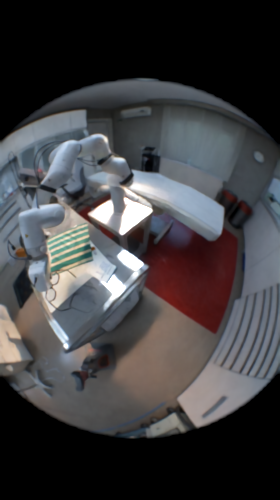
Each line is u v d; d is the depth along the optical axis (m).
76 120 0.550
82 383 0.291
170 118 0.823
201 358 0.714
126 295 0.395
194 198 0.863
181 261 1.311
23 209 1.098
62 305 0.356
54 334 0.794
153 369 0.695
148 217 0.801
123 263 0.462
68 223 0.591
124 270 0.446
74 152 0.193
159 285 1.156
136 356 0.776
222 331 0.849
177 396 0.447
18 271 1.122
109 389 0.525
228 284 1.149
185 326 0.928
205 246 1.450
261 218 0.963
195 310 1.010
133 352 0.798
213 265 1.292
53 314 0.330
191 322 0.946
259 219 1.027
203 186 1.795
